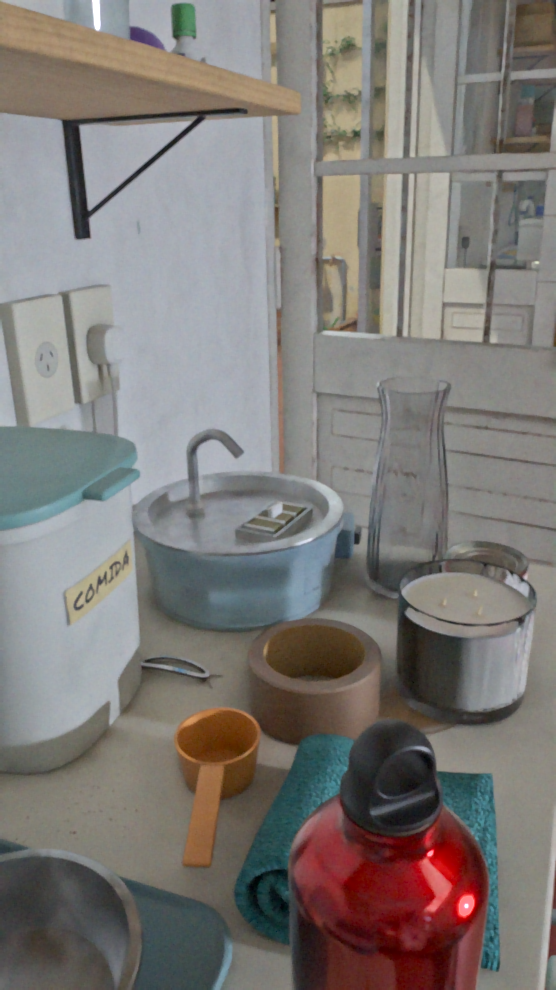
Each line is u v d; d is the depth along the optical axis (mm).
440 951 236
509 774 512
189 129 691
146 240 891
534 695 592
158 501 767
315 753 467
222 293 1090
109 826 477
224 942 391
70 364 780
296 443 1357
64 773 522
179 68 518
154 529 693
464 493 1243
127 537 555
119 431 888
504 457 1190
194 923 408
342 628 598
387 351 1215
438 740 546
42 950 388
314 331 1271
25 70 442
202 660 646
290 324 1283
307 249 1222
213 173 1021
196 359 1042
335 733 538
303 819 410
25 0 415
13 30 373
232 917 414
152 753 539
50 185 726
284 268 1253
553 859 447
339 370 1268
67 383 762
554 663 631
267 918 402
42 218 721
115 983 369
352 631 594
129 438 910
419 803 247
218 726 533
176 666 639
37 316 709
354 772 243
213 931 403
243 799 496
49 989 369
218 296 1079
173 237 947
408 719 567
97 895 387
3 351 695
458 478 1242
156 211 903
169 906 418
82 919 394
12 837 470
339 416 1308
